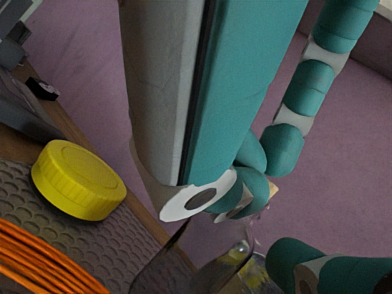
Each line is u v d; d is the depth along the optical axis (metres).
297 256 0.071
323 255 0.069
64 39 0.413
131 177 0.281
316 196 0.214
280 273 0.073
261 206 0.084
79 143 0.264
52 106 0.300
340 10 0.070
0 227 0.078
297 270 0.066
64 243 0.115
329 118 0.230
